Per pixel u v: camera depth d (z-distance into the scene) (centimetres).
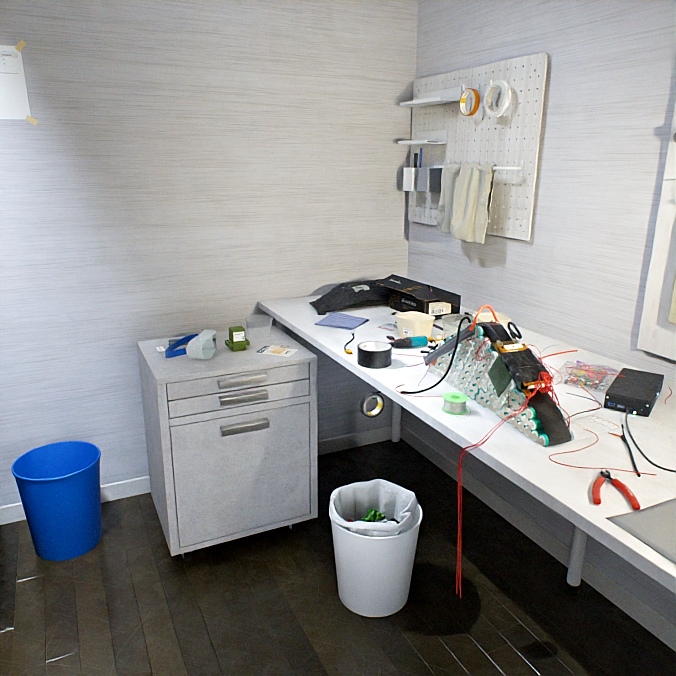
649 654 160.9
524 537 210.7
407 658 159.0
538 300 193.8
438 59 226.1
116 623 170.2
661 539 88.2
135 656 159.0
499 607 177.5
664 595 163.8
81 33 187.5
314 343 187.5
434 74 229.5
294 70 219.5
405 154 248.5
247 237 228.3
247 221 226.6
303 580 188.2
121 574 190.3
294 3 213.2
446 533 212.6
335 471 254.4
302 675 153.5
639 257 158.4
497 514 224.3
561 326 186.1
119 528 214.0
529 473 107.0
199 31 202.1
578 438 120.6
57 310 205.7
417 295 201.9
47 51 184.9
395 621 171.8
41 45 183.8
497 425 126.4
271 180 226.5
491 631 168.4
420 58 236.5
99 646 162.1
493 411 131.7
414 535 169.0
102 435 223.9
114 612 174.3
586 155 169.9
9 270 196.1
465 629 169.0
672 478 105.7
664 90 146.7
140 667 155.5
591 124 167.2
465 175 203.0
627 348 165.2
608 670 155.8
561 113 176.2
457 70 216.8
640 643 164.6
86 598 179.8
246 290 233.7
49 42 184.5
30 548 202.6
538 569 194.2
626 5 153.2
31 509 190.0
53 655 159.1
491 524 218.1
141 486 235.3
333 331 195.0
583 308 177.4
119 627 168.8
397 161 247.7
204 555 199.8
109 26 190.3
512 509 217.0
